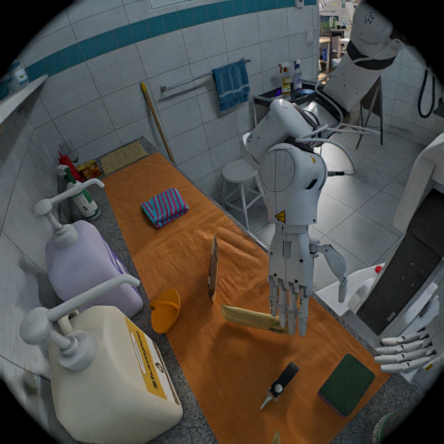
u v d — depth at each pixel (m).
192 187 0.949
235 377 0.451
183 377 0.469
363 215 1.828
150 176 1.081
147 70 1.290
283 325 0.405
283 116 0.323
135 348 0.363
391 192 1.941
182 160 1.738
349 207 1.919
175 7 1.172
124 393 0.271
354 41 0.413
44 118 1.127
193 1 1.199
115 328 0.344
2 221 0.471
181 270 0.665
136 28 1.137
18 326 0.360
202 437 0.387
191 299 0.595
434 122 2.103
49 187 0.951
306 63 1.870
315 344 0.464
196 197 0.896
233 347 0.493
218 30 1.369
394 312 0.672
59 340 0.257
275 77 1.787
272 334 0.497
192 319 0.556
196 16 1.257
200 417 0.412
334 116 0.532
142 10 1.099
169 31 1.232
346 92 0.488
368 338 0.955
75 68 1.087
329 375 0.417
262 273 0.607
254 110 1.789
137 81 1.294
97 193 1.075
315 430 0.361
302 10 1.571
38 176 0.872
